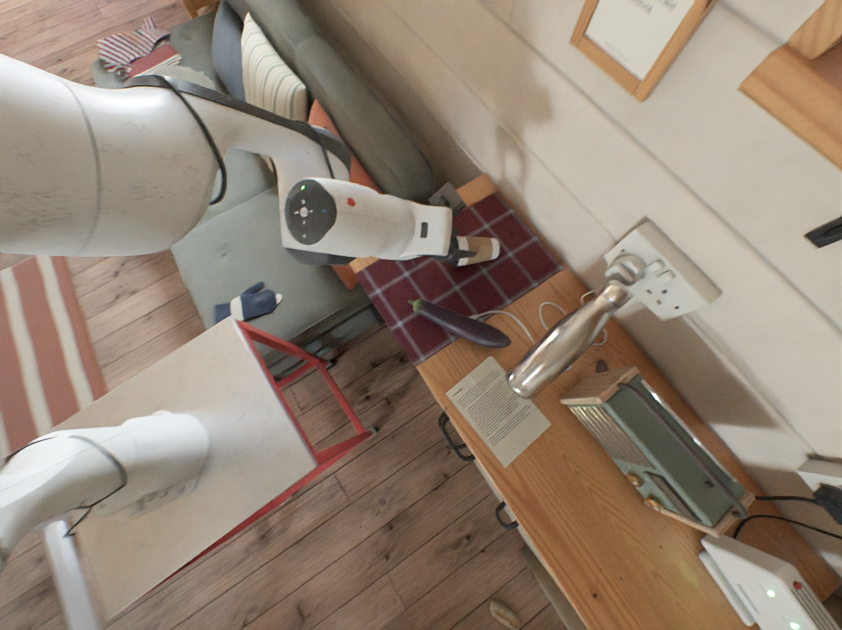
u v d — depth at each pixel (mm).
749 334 412
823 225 294
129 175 179
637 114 384
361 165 803
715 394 515
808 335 354
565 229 612
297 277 1059
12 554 1200
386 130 729
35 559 1195
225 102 253
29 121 141
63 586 986
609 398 449
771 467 496
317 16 1095
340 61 803
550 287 649
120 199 178
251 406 618
